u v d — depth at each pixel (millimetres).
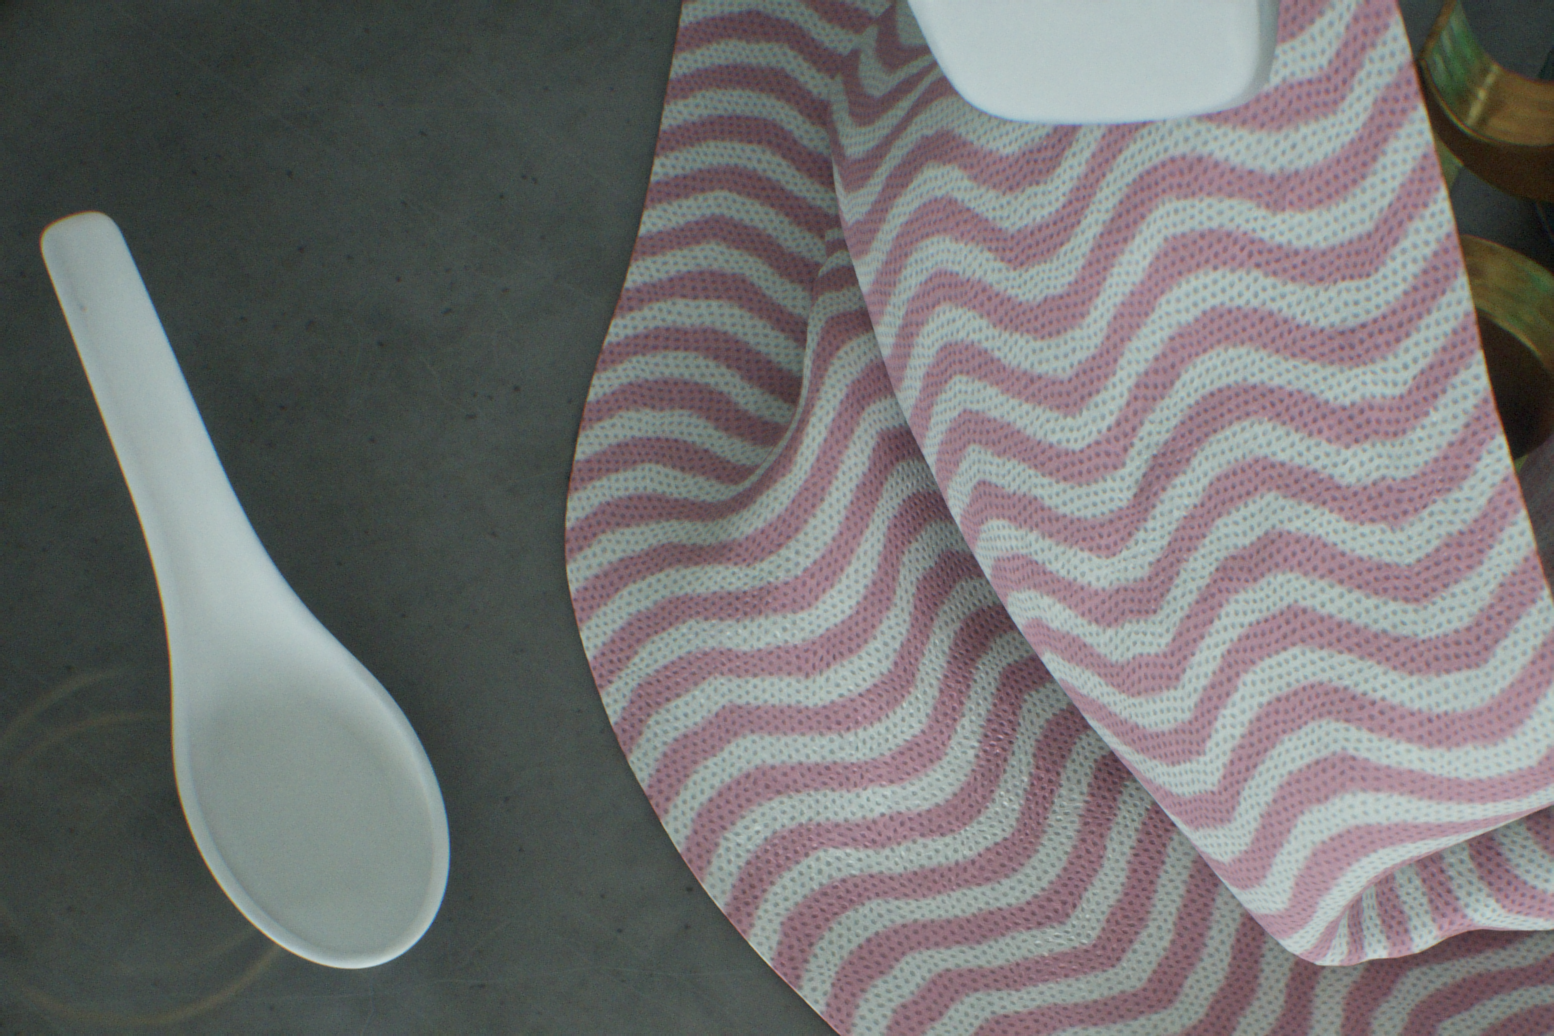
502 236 618
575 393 606
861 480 579
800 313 616
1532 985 569
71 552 585
